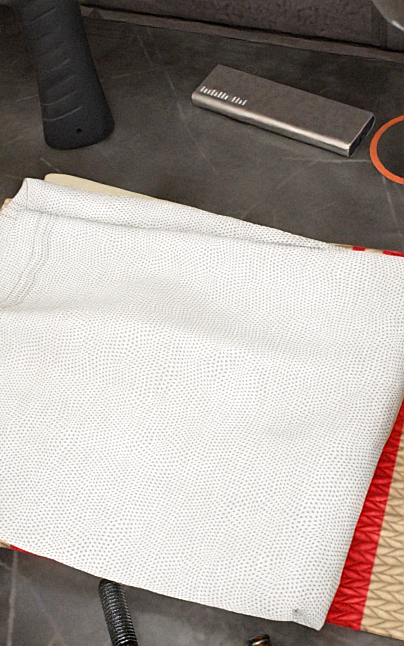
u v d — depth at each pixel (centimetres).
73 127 58.4
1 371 48.7
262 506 42.0
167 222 51.8
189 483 43.8
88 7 74.1
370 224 53.8
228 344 46.3
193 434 45.1
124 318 47.4
